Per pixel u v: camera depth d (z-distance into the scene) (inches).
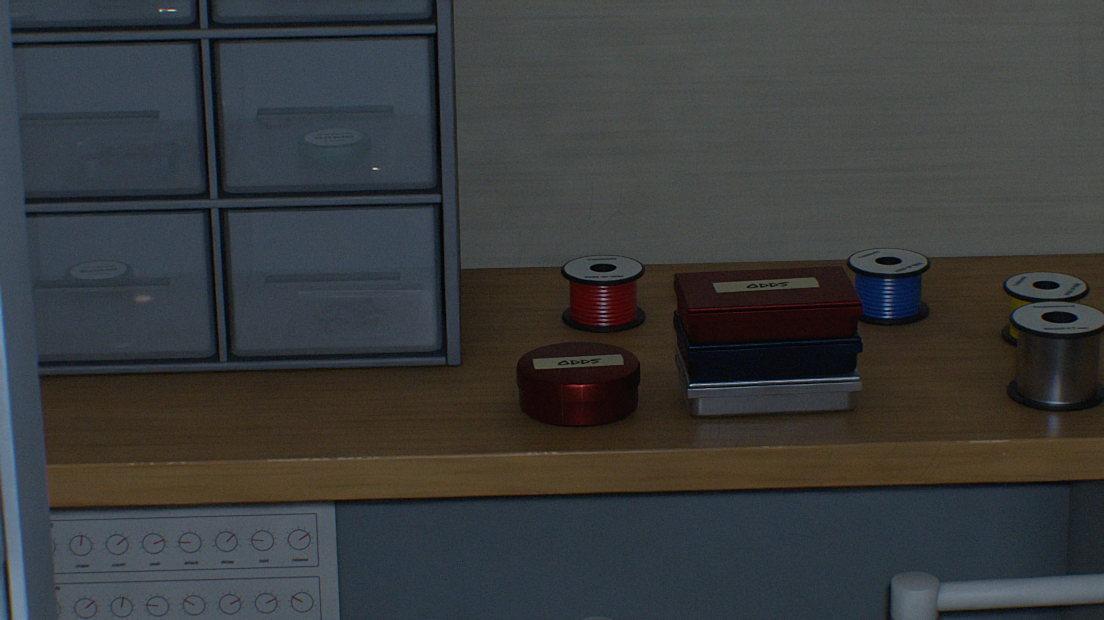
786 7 71.68
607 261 69.20
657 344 67.53
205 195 65.03
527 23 71.57
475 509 74.37
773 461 61.83
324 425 63.13
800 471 61.93
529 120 72.40
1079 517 73.56
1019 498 74.83
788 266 72.57
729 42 71.92
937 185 73.37
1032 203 73.62
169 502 61.64
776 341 62.67
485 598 75.22
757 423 62.92
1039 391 63.50
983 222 73.74
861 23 71.88
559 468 61.70
